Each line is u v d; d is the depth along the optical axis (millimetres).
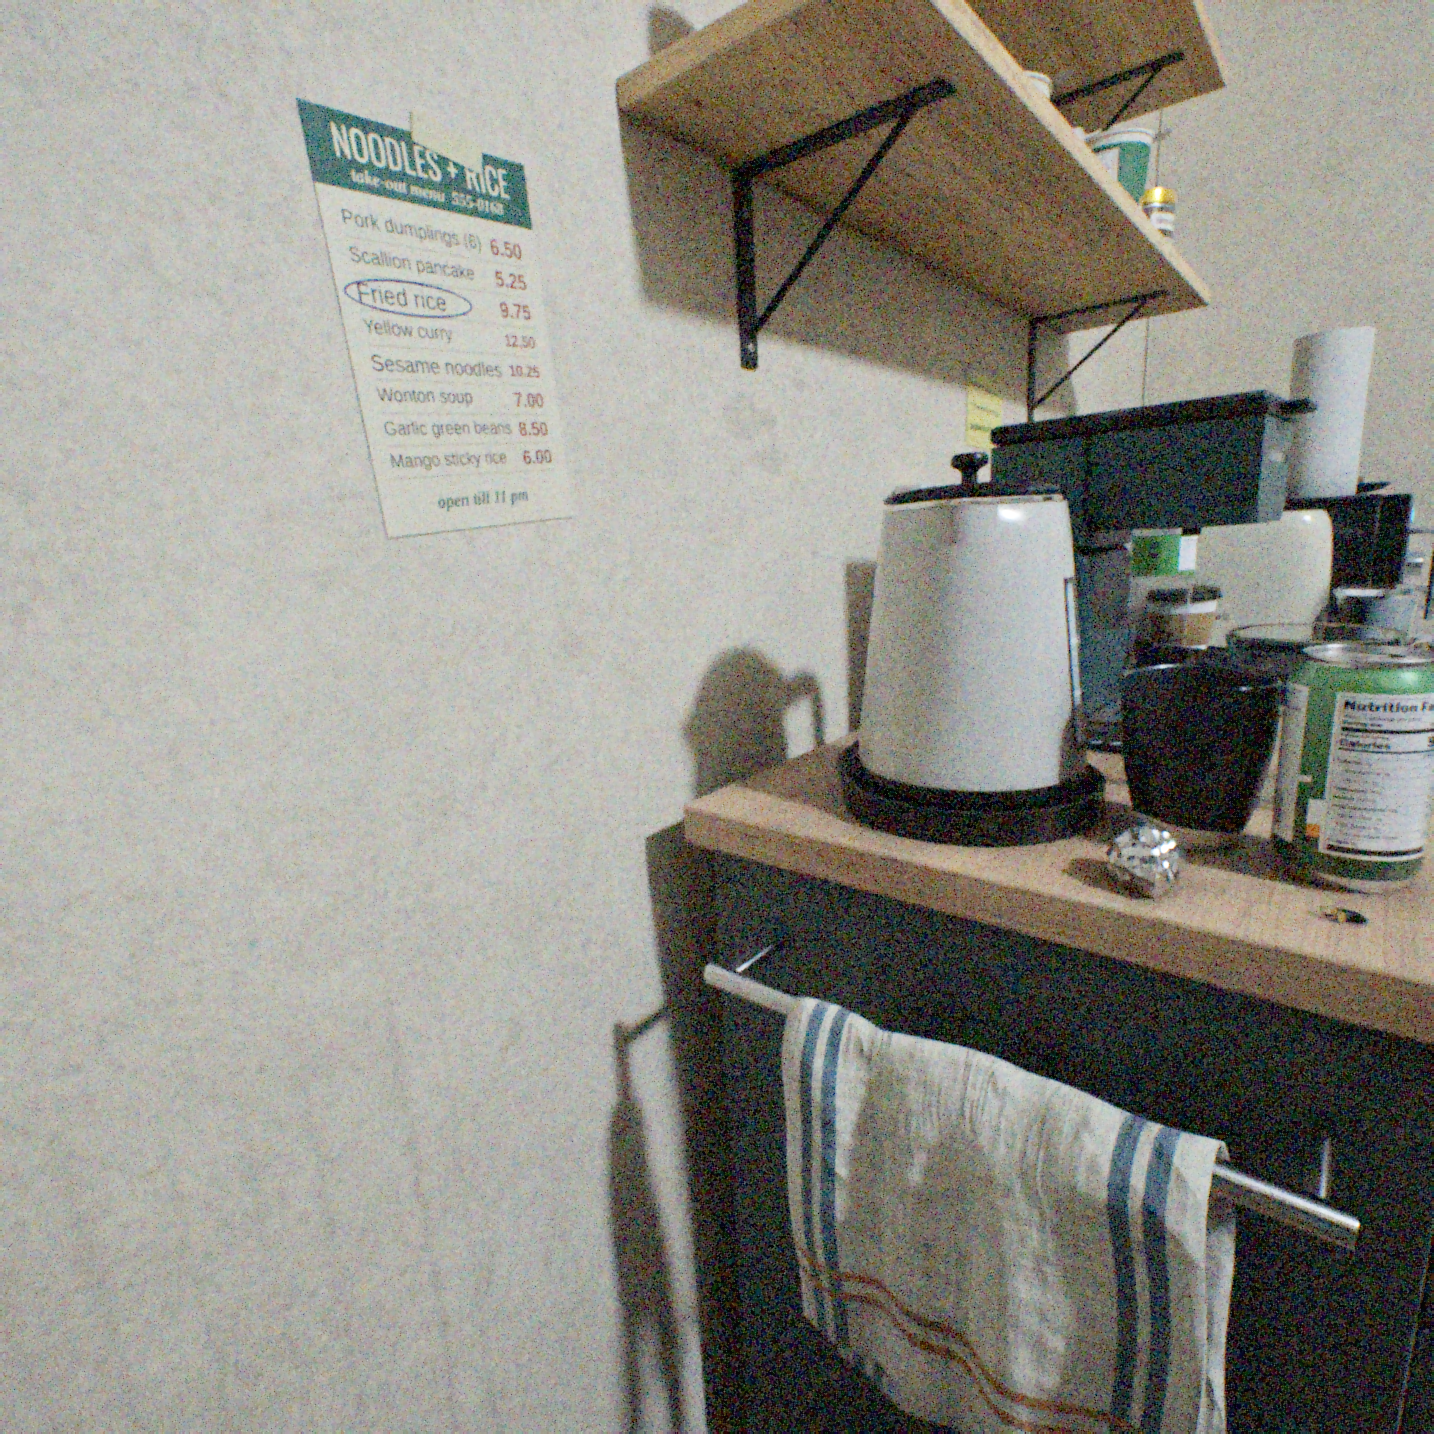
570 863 583
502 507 506
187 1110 400
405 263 442
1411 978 338
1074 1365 403
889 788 532
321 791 436
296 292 401
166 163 354
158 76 349
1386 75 1406
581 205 531
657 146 578
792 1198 514
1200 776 448
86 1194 370
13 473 325
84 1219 370
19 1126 348
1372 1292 389
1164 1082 433
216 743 393
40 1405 364
